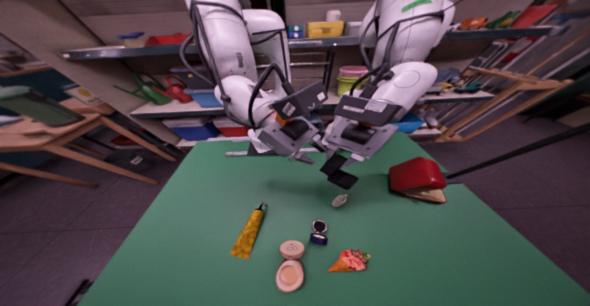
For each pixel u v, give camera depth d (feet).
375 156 1.948
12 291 2.618
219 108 3.564
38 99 2.382
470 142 5.239
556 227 3.059
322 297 0.961
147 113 3.522
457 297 0.937
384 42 0.687
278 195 1.555
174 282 1.048
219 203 1.510
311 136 0.859
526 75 3.454
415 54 0.668
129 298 0.993
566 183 3.836
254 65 0.803
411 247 1.153
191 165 1.954
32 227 3.495
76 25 2.796
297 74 3.997
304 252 1.155
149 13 2.788
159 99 3.783
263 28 0.908
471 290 0.959
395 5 0.642
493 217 1.301
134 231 1.329
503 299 0.923
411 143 2.124
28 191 4.328
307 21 2.996
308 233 1.260
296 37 2.677
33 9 2.325
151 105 3.884
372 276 1.031
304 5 2.782
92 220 3.570
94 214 3.688
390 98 0.669
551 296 0.925
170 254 1.181
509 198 3.583
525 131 5.604
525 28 2.508
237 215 1.406
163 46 2.514
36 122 2.906
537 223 3.132
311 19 2.970
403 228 1.261
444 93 3.746
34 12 2.332
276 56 1.069
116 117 3.497
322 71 4.152
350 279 1.023
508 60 8.117
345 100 0.540
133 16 2.815
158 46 2.523
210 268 1.101
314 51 3.503
